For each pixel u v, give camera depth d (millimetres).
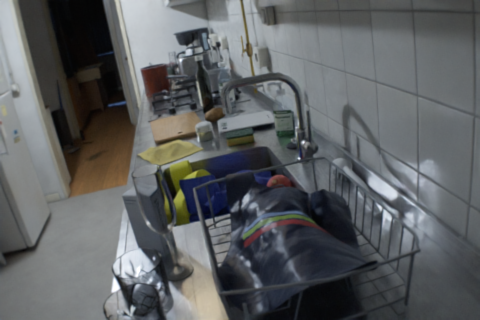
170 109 1924
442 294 567
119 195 3390
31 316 1995
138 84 3338
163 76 2477
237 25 2127
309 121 1045
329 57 1030
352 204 879
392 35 709
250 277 666
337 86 1024
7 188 2504
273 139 1369
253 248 701
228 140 1370
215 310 634
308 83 1240
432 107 641
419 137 701
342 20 899
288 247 611
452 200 635
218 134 1523
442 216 673
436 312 536
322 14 1003
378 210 805
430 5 576
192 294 679
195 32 3110
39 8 4834
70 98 5349
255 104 1862
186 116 1799
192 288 695
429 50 610
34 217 2805
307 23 1123
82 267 2411
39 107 3208
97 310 1999
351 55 901
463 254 608
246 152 1325
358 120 947
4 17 2929
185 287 703
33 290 2227
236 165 1331
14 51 3032
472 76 524
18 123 2872
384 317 552
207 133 1462
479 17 479
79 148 4953
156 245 801
